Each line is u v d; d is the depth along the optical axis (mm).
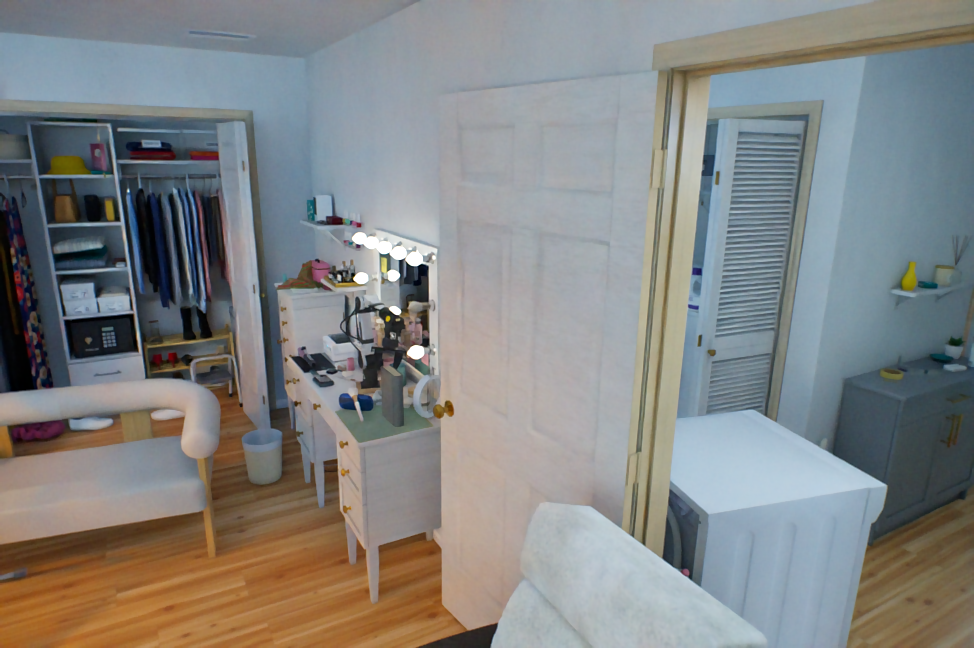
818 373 2992
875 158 2808
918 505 3202
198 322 4855
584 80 1585
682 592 1272
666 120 1466
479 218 2022
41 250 4334
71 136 4260
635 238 1531
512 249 1913
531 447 1985
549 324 1832
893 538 3157
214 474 3684
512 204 1881
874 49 1090
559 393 1843
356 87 3327
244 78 4004
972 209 3343
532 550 1530
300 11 2765
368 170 3317
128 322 4401
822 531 1915
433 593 2715
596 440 1748
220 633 2472
